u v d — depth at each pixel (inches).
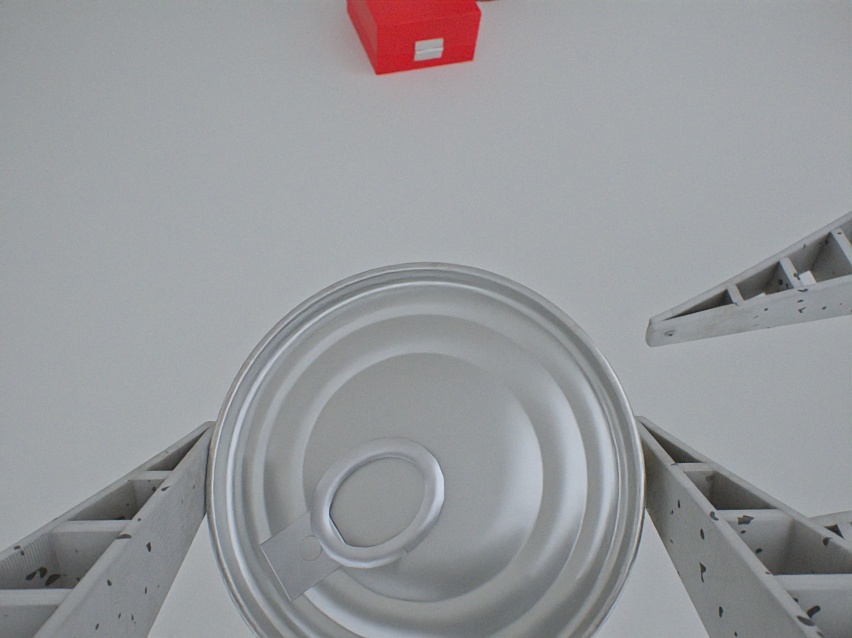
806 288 6.02
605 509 4.08
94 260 15.79
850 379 16.55
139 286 15.57
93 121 18.09
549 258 17.45
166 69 19.48
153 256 16.05
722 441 15.23
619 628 12.85
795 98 22.28
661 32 23.37
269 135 18.58
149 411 14.02
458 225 17.67
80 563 3.37
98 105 18.42
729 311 6.12
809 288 6.01
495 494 4.18
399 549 4.09
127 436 13.68
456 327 4.48
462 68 21.08
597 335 16.35
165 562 3.63
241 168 17.83
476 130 19.66
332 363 4.52
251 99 19.24
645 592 13.26
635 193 19.07
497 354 4.40
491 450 4.25
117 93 18.74
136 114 18.41
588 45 22.48
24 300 15.03
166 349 14.81
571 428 4.23
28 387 13.98
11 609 2.75
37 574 3.24
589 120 20.49
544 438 4.24
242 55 20.19
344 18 21.70
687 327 6.27
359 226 17.26
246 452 4.43
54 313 14.95
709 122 21.11
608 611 3.81
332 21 21.55
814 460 15.25
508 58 21.61
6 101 18.10
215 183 17.45
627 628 12.87
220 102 19.03
